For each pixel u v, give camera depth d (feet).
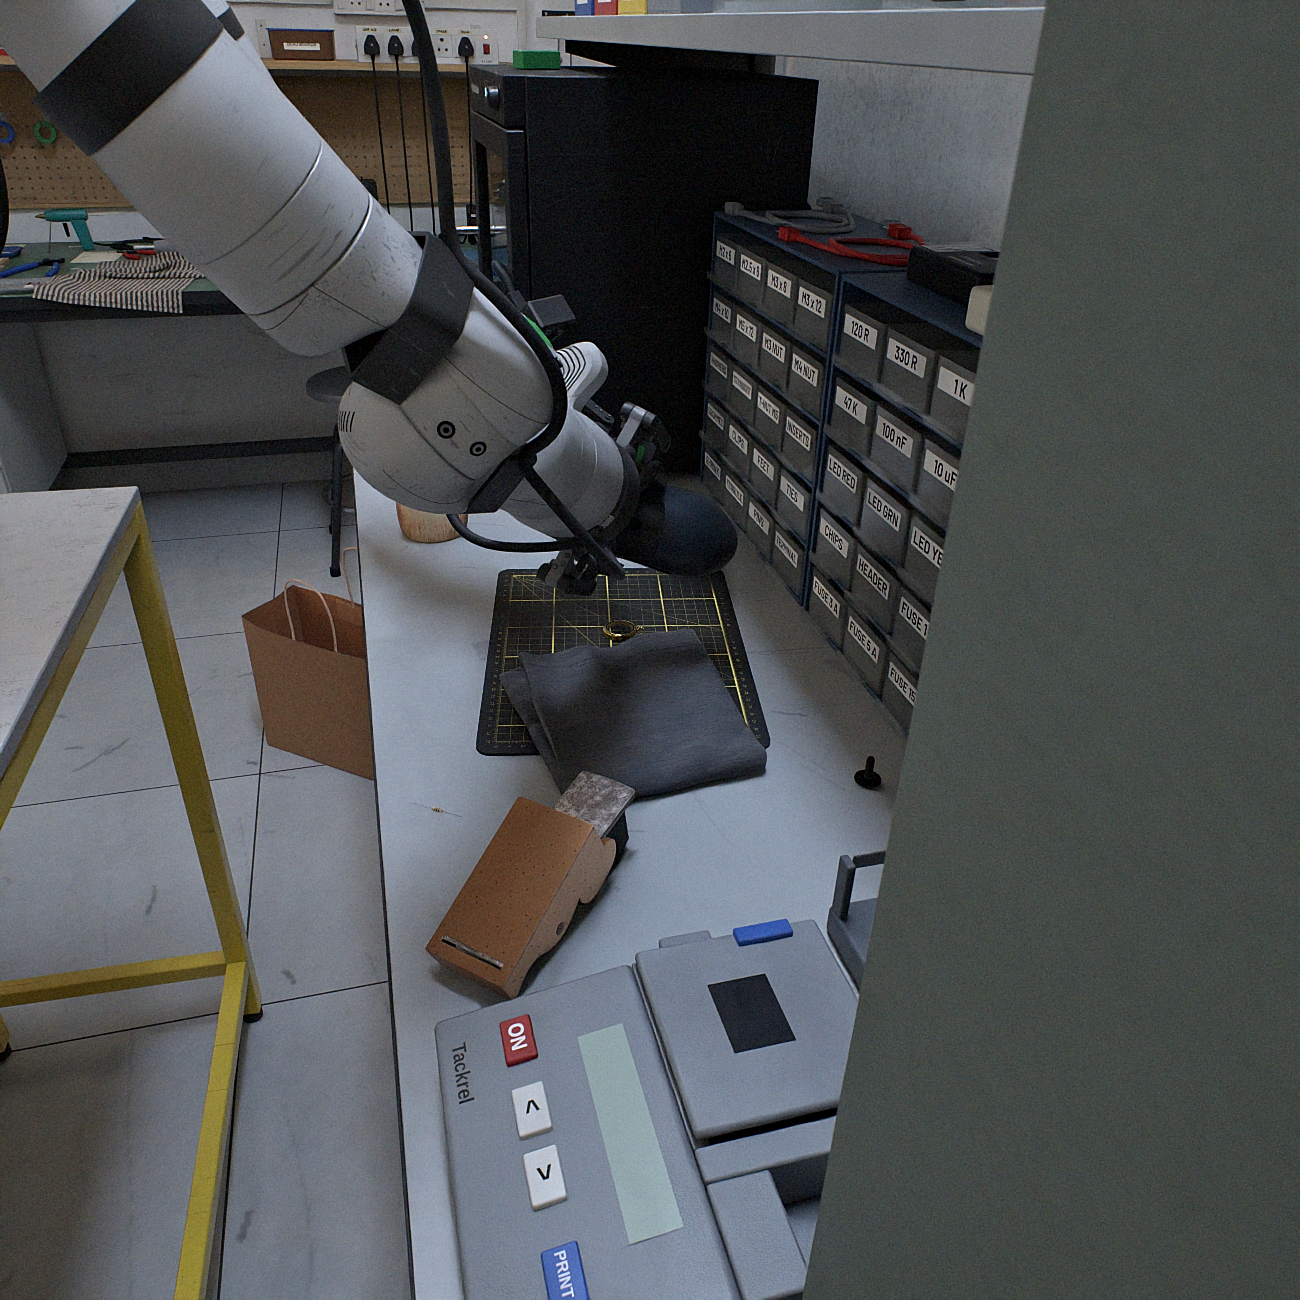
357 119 9.630
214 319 10.209
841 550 2.814
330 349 1.378
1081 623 0.463
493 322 1.444
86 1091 4.796
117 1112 4.708
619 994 1.655
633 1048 1.569
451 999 1.859
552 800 2.343
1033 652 0.500
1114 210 0.414
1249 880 0.386
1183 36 0.371
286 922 5.722
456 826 2.260
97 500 3.670
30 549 3.323
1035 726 0.505
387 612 3.072
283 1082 4.860
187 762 4.313
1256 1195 0.400
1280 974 0.377
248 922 5.716
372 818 6.486
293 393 10.757
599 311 3.619
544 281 3.519
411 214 9.395
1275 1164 0.389
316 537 9.994
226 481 10.990
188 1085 4.835
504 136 3.304
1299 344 0.339
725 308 3.495
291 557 9.610
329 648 7.123
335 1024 5.148
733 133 3.439
